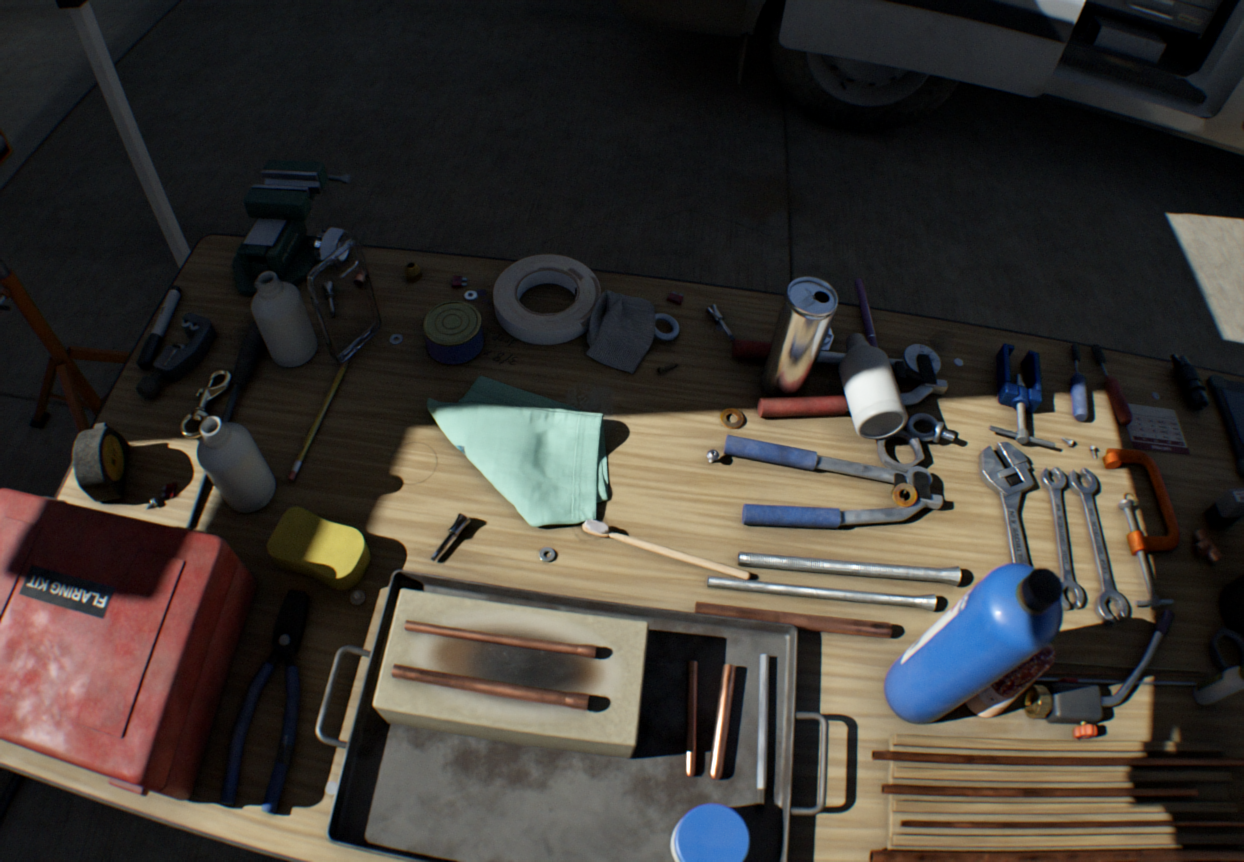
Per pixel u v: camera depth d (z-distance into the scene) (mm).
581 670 675
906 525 846
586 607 773
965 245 2229
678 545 824
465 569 798
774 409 907
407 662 671
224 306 992
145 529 689
